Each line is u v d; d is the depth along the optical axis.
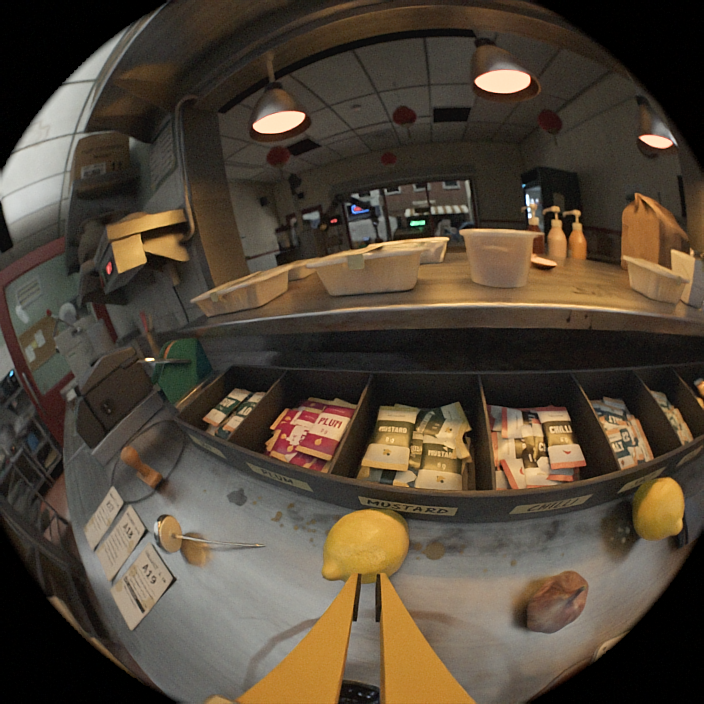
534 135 1.702
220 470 0.259
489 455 0.154
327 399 0.350
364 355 0.474
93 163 0.204
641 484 0.064
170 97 0.210
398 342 0.452
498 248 0.228
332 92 1.332
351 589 0.066
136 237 0.318
